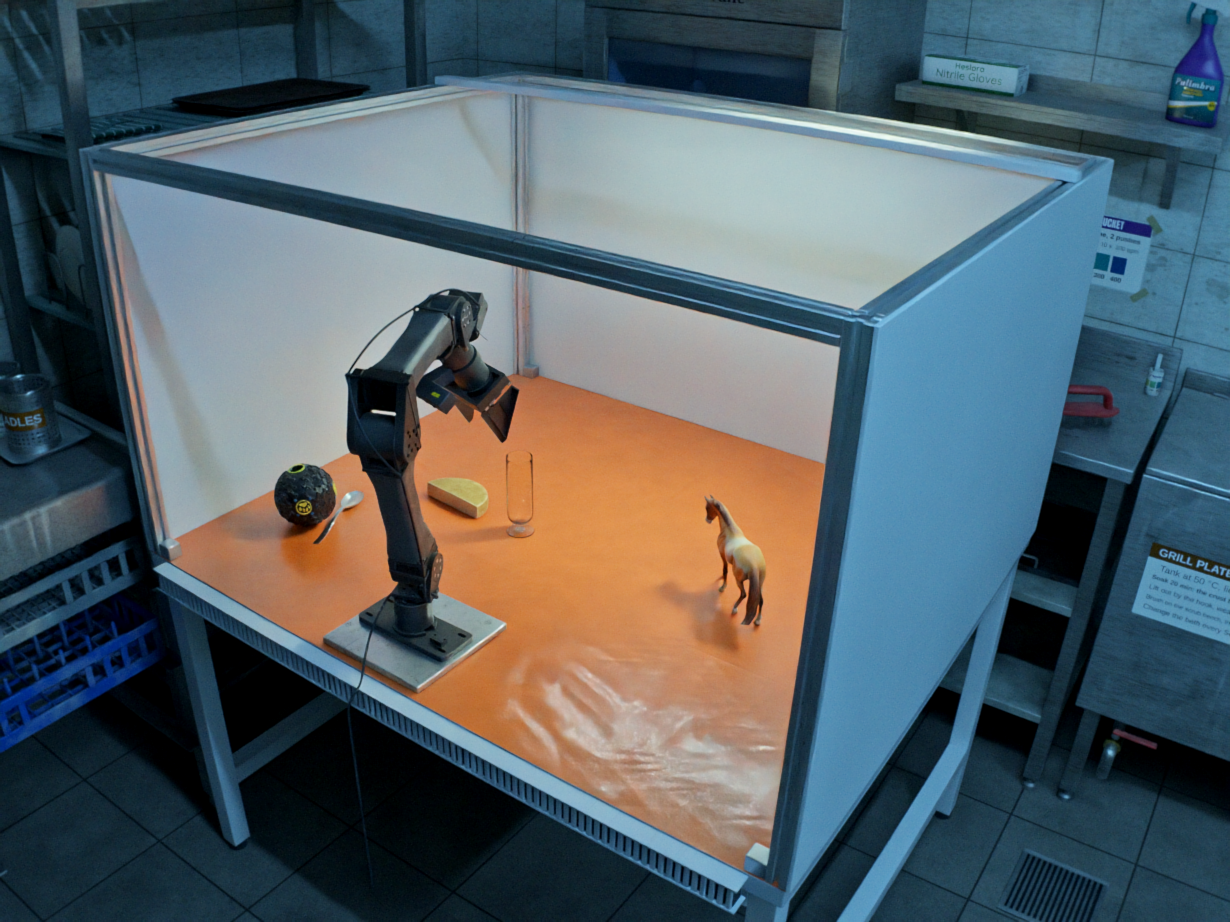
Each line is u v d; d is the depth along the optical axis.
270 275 1.958
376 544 1.951
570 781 1.435
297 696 2.708
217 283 1.864
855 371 0.975
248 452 2.036
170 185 1.463
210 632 2.494
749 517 2.078
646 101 1.913
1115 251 2.394
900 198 1.975
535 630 1.737
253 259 1.915
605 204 2.363
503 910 2.137
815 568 1.073
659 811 1.390
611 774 1.449
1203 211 2.251
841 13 2.071
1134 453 2.108
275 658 1.711
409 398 1.452
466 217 2.362
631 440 2.360
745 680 1.638
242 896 2.129
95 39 2.267
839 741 1.239
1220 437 2.151
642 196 2.301
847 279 2.100
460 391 1.761
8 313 2.263
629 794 1.416
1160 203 2.296
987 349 1.299
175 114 2.341
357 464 2.224
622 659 1.676
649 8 2.306
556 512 2.074
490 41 3.185
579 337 2.546
